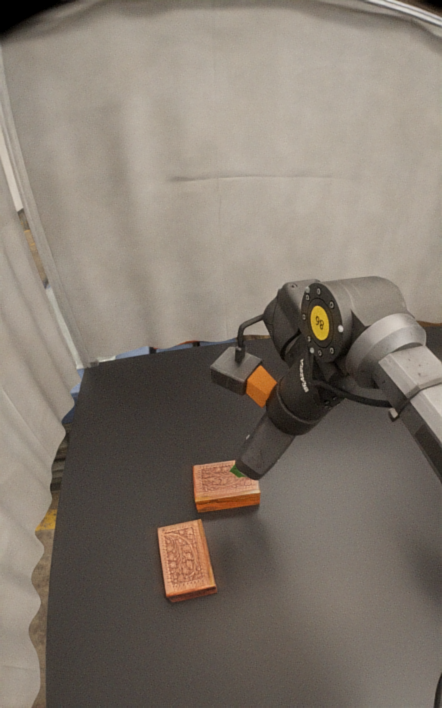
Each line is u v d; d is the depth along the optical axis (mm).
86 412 698
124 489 573
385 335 176
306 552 497
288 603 447
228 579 472
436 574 462
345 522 528
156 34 326
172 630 423
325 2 296
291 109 464
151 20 303
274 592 458
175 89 411
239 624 429
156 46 345
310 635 417
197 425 669
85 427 669
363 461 607
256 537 515
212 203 591
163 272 694
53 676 368
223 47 363
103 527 524
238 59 384
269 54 378
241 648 408
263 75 410
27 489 485
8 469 439
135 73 375
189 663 394
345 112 481
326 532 518
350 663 389
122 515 540
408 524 521
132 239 620
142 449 631
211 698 364
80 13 256
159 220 607
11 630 365
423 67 392
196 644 411
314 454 619
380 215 654
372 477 584
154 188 553
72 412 1041
